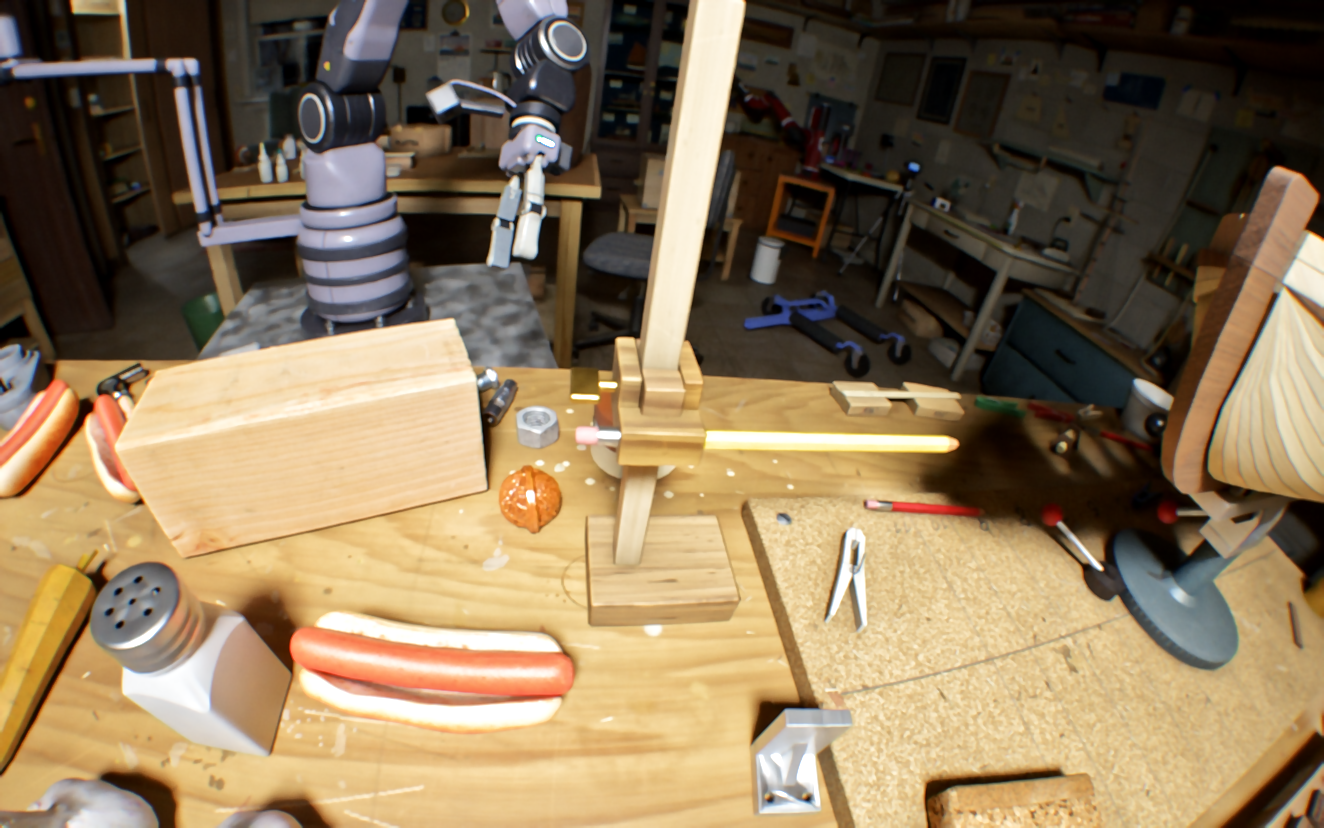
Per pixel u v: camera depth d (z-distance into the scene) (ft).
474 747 0.625
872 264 13.196
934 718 0.676
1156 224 5.218
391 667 0.598
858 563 0.906
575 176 4.753
